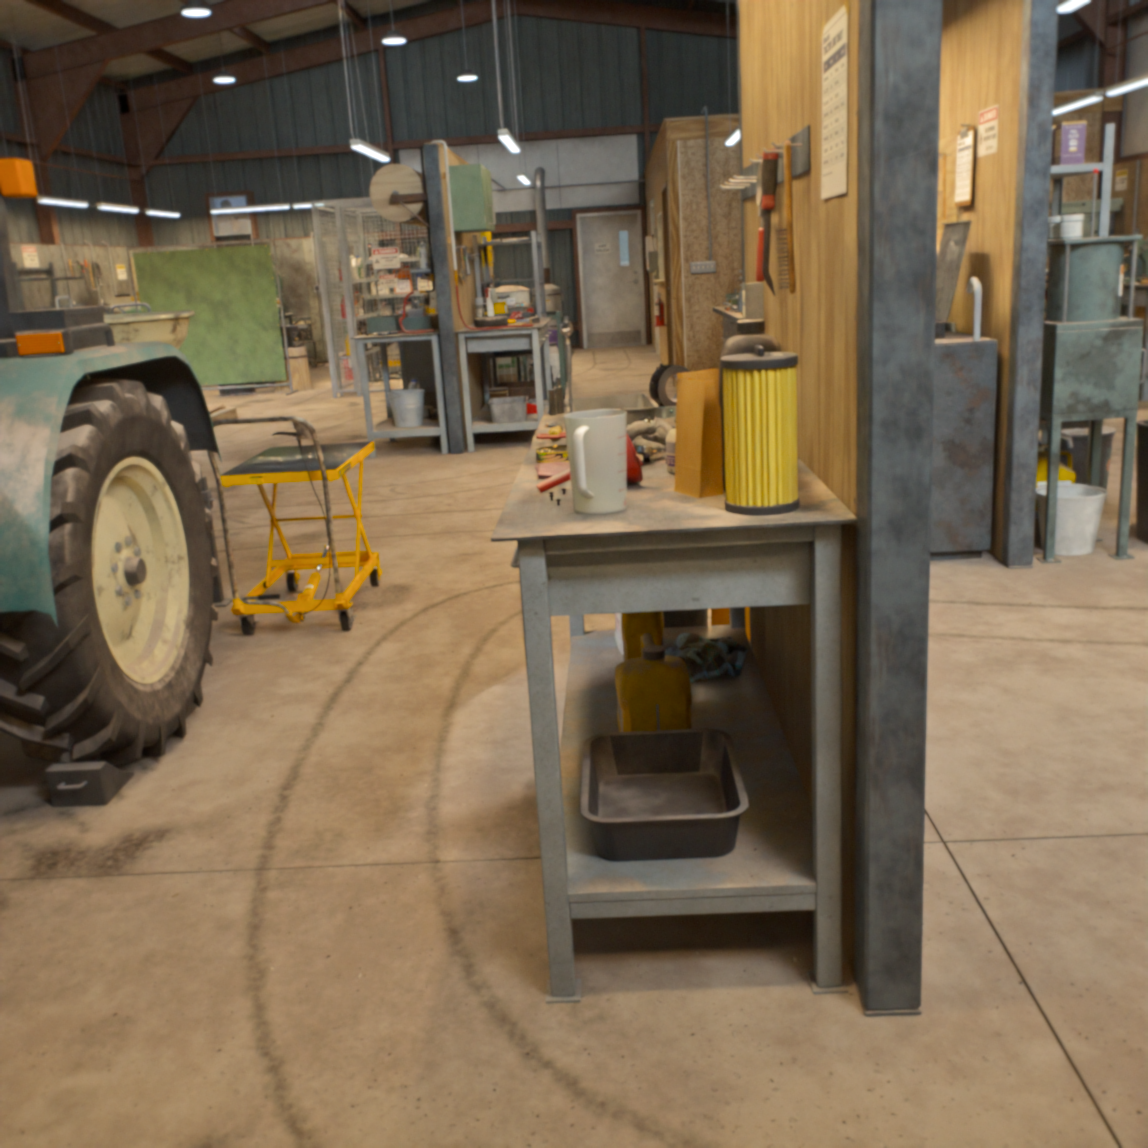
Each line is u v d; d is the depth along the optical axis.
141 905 2.561
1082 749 3.044
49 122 14.874
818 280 2.128
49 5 13.270
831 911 2.076
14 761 3.402
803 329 2.322
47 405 2.736
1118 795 2.784
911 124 1.652
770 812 2.340
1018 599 4.335
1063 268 4.598
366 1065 1.996
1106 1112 1.786
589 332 18.712
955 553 4.922
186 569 3.609
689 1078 1.915
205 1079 1.986
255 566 5.571
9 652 2.788
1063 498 4.796
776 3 2.460
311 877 2.635
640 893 2.082
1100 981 2.098
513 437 9.292
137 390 3.260
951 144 5.176
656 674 2.588
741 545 1.954
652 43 17.548
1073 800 2.773
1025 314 4.471
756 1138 1.777
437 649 4.175
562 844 2.057
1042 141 4.306
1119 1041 1.941
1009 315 4.574
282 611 4.385
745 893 2.076
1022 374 4.531
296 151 17.910
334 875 2.637
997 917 2.315
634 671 2.593
